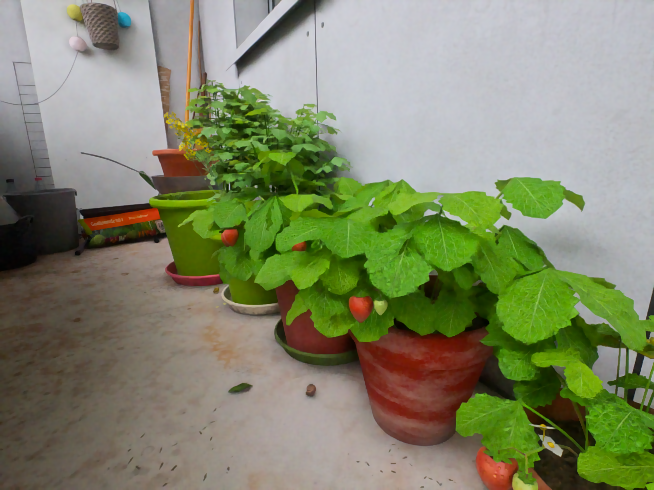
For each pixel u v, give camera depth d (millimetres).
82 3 1793
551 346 283
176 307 930
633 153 371
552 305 261
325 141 877
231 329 805
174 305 943
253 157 949
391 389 441
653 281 371
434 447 468
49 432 504
